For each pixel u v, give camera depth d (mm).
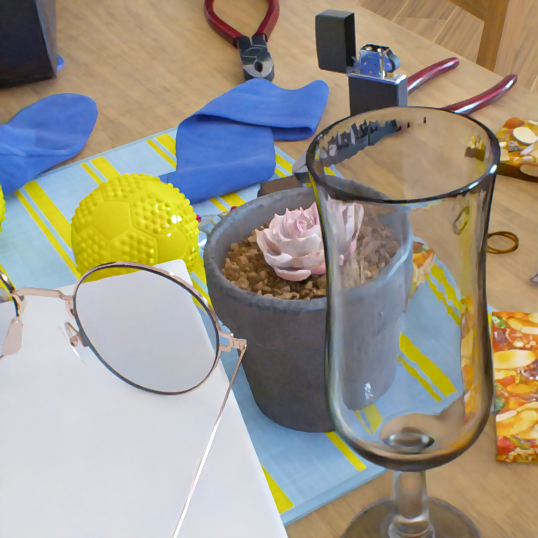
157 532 256
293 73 737
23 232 587
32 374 311
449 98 677
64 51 821
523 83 2318
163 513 261
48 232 584
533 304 486
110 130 691
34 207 610
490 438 416
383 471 405
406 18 2717
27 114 722
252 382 424
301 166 598
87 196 491
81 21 875
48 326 330
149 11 877
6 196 625
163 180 612
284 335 376
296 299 369
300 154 634
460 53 2492
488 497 390
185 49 797
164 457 277
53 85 766
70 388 304
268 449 421
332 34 611
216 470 271
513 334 448
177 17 858
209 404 293
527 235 534
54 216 598
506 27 963
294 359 391
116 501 266
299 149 640
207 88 732
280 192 436
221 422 286
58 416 295
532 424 405
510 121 619
